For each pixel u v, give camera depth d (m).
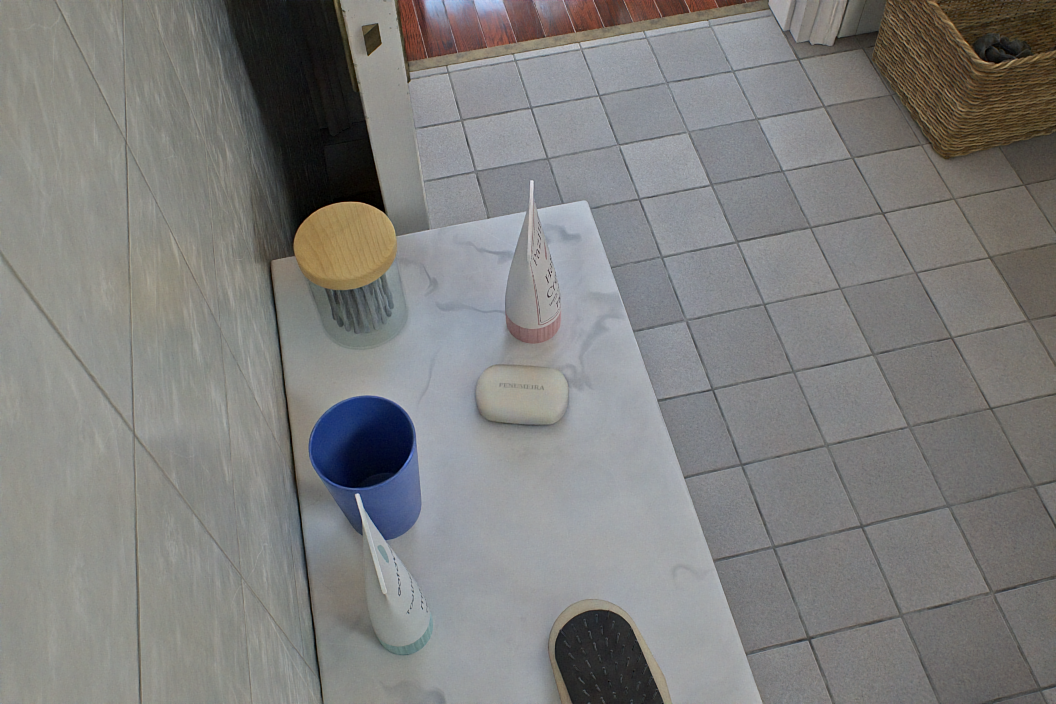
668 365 1.790
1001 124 1.979
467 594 0.685
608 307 0.810
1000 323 1.826
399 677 0.656
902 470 1.673
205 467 0.469
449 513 0.717
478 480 0.731
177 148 0.560
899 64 2.087
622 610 0.661
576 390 0.770
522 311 0.754
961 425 1.716
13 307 0.282
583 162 2.053
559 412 0.739
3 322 0.273
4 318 0.274
